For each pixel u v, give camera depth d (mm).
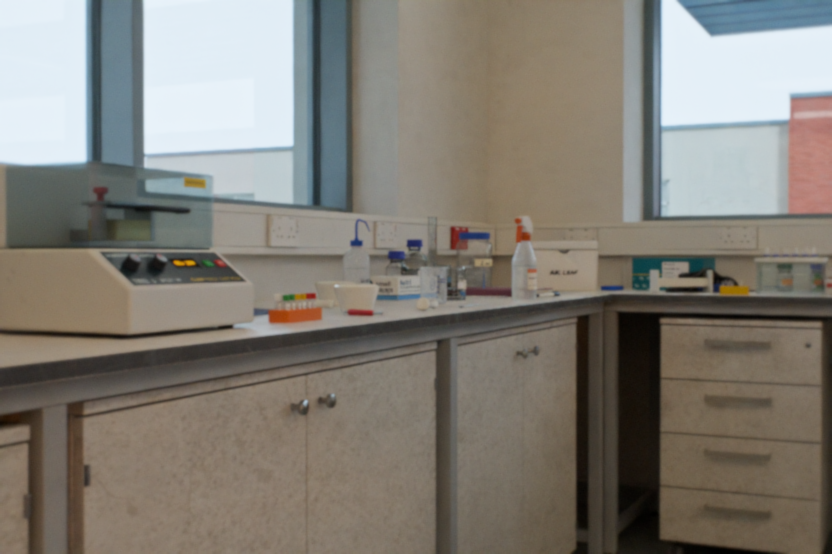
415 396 2262
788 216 4313
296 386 1831
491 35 4484
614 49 4255
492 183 4490
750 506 3356
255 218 2833
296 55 3689
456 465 2407
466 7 4283
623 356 4237
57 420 1294
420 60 3894
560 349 3168
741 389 3363
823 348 3317
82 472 1367
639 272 3868
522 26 4423
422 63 3909
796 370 3291
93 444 1383
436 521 2395
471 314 2406
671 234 4108
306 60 3890
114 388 1386
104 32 2789
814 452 3271
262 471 1738
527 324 2840
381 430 2120
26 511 1261
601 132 4283
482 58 4441
